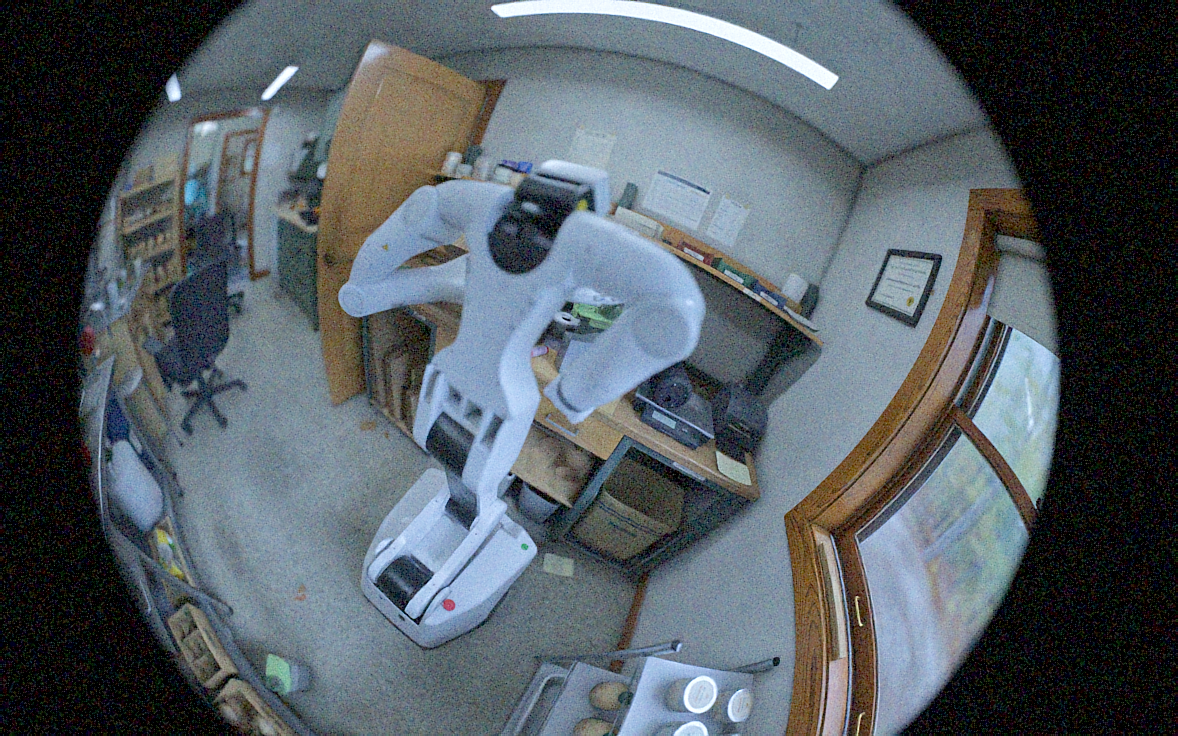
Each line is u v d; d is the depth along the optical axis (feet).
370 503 3.590
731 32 0.990
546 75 3.316
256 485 2.551
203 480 1.768
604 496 3.664
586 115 3.507
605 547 4.208
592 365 1.378
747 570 2.067
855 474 1.398
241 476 2.437
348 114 2.014
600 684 1.482
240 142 5.319
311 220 4.536
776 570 1.701
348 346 4.454
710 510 3.130
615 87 3.110
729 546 2.630
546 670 2.201
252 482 2.529
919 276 1.099
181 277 2.770
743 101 2.482
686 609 2.472
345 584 2.382
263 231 5.813
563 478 4.039
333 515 3.089
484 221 1.258
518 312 1.313
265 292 6.182
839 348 2.323
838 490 1.507
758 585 1.775
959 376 0.681
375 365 4.451
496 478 1.854
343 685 1.145
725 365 4.337
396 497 3.903
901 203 1.277
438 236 1.538
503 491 4.498
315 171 5.759
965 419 0.567
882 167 1.528
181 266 2.655
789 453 2.549
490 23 2.232
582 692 1.433
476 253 1.321
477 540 2.455
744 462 2.941
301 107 4.003
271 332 5.144
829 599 0.973
